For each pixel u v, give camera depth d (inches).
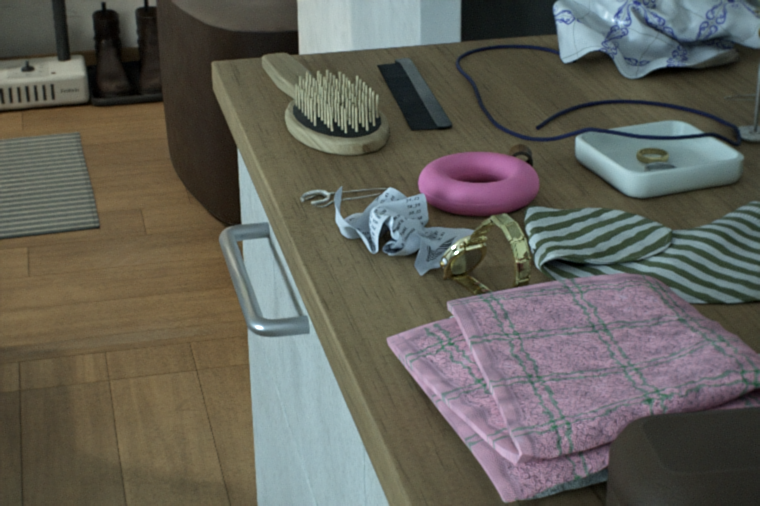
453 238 34.49
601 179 38.37
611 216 35.86
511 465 24.55
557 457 24.58
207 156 114.57
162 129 138.82
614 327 27.97
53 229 117.15
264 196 38.93
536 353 27.08
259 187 39.74
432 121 42.45
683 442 22.80
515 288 29.81
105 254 112.99
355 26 68.67
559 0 47.93
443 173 36.83
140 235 116.23
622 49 47.17
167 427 89.58
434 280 32.99
